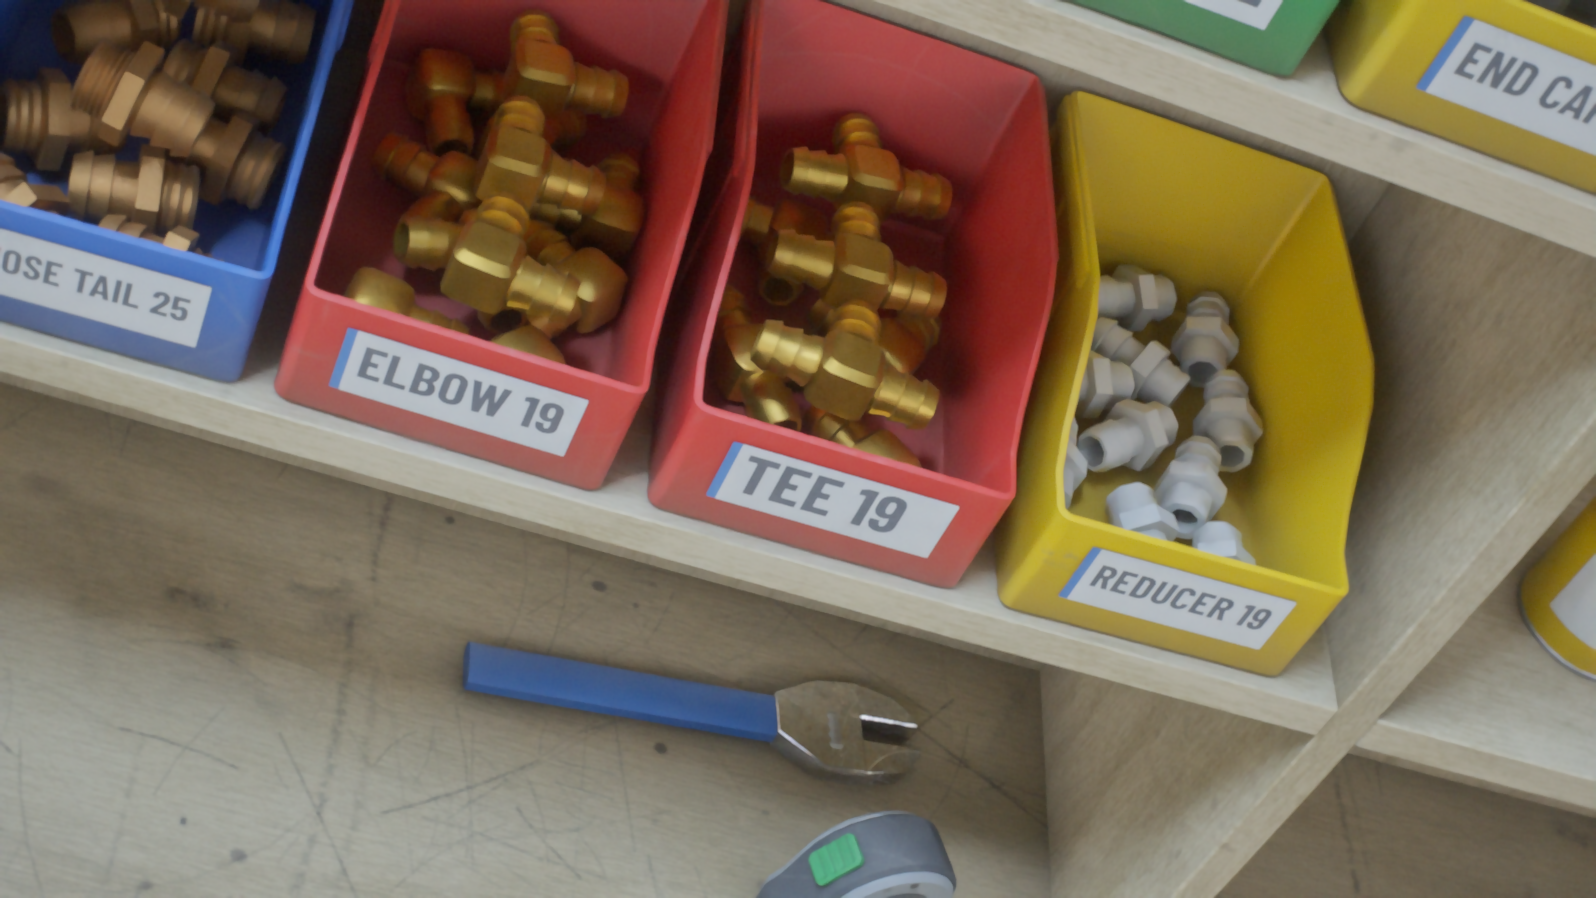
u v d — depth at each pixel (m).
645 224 0.940
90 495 1.111
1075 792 1.173
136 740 1.031
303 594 1.120
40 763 1.005
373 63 0.835
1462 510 0.891
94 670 1.047
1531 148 0.745
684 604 1.206
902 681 1.226
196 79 0.888
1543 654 1.013
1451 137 0.743
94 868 0.981
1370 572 0.948
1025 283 0.919
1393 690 0.930
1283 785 0.976
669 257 0.859
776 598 1.230
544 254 0.914
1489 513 0.872
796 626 1.224
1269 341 1.025
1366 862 1.260
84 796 1.002
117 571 1.088
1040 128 0.956
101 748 1.022
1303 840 1.254
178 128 0.818
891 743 1.194
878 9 0.970
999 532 0.926
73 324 0.818
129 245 0.792
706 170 0.946
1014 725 1.234
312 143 0.941
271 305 0.874
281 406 0.842
